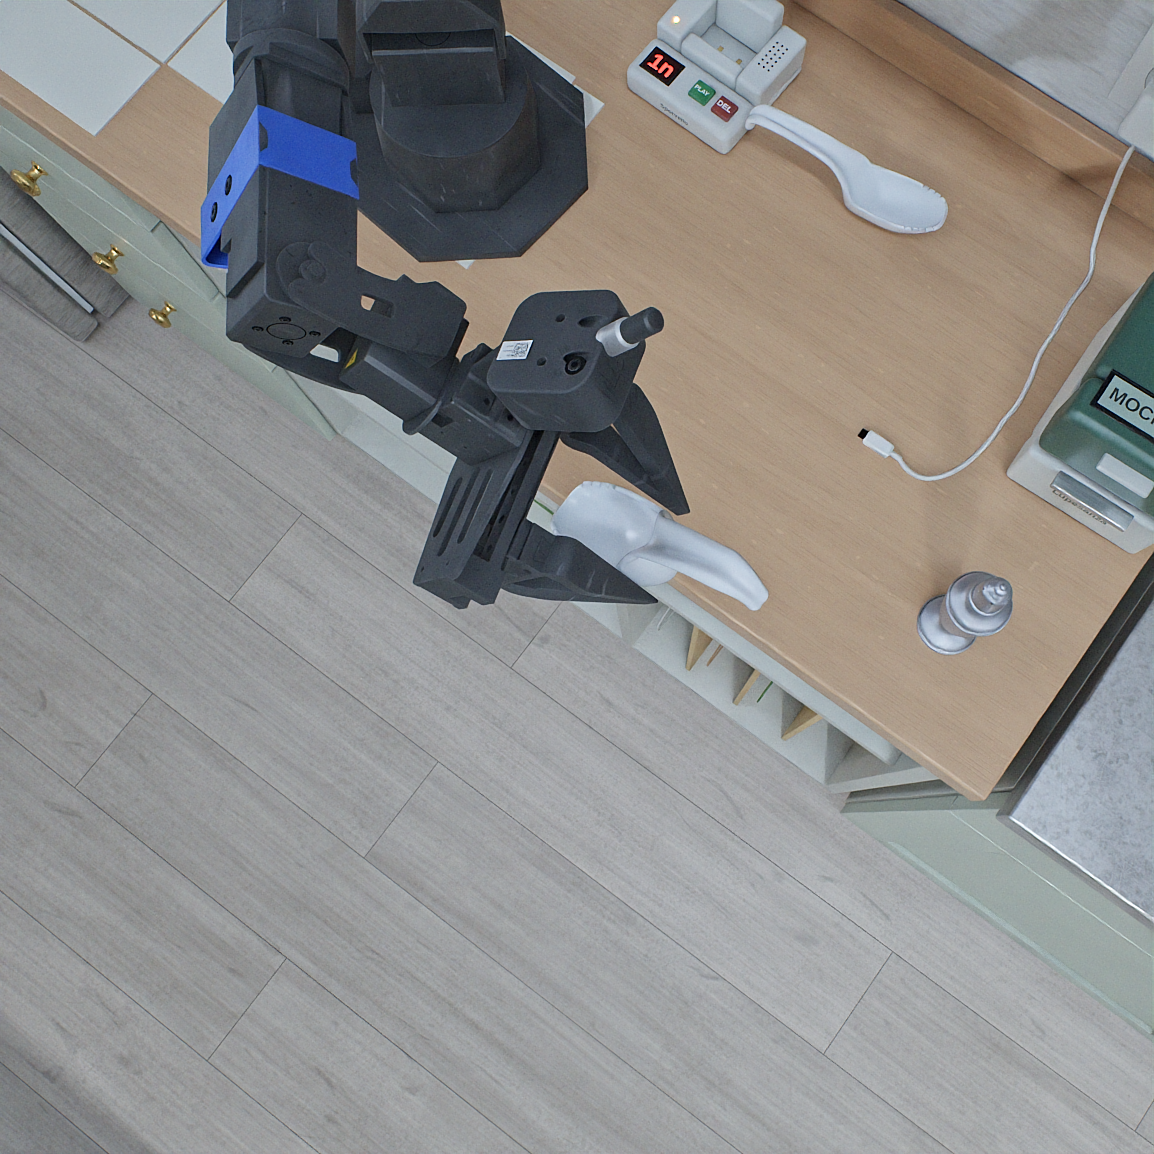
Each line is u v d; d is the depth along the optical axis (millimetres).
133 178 904
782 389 870
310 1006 1643
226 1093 1620
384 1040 1634
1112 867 802
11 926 1664
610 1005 1643
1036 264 890
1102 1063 1628
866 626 835
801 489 855
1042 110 862
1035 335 879
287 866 1681
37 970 1652
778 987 1648
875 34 906
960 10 850
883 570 843
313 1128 1611
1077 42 807
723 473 857
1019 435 863
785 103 917
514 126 823
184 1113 1615
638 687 1732
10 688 1731
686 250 892
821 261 891
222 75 919
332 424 1663
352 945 1659
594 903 1670
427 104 821
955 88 900
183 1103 1617
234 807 1697
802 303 884
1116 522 786
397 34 767
